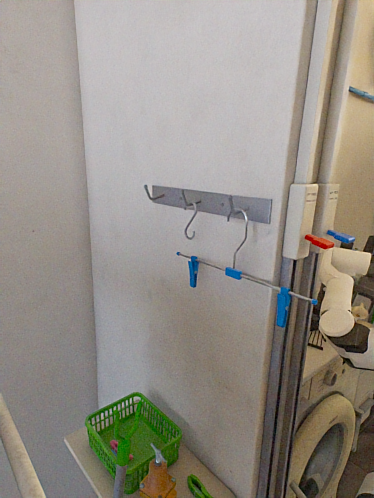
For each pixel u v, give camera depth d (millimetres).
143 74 733
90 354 1191
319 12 467
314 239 519
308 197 518
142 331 925
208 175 635
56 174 971
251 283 599
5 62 837
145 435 873
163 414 845
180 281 757
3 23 818
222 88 577
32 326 1032
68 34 912
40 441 1147
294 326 654
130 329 977
